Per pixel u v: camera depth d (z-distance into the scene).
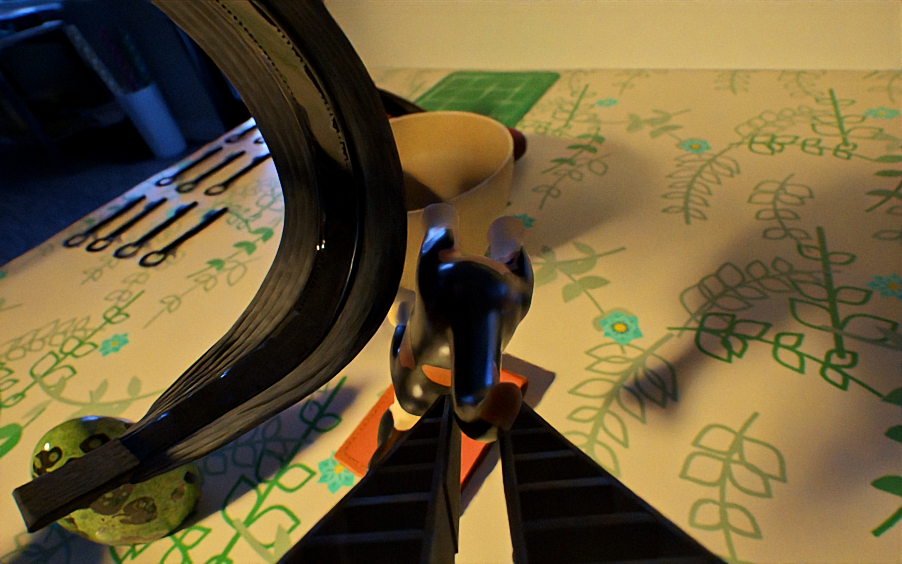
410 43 0.936
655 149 0.569
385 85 0.923
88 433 0.262
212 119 2.876
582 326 0.387
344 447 0.328
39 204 2.783
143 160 3.011
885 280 0.367
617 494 0.099
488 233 0.197
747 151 0.531
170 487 0.296
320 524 0.101
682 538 0.083
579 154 0.593
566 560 0.093
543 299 0.418
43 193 2.902
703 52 0.697
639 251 0.441
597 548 0.091
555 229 0.489
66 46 2.875
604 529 0.090
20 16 2.752
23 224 2.610
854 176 0.465
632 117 0.640
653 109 0.646
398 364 0.197
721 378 0.330
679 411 0.318
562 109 0.698
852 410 0.298
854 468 0.273
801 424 0.297
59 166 3.220
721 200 0.475
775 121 0.567
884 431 0.285
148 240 0.629
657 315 0.382
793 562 0.246
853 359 0.323
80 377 0.453
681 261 0.422
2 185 3.145
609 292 0.410
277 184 0.685
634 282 0.413
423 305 0.162
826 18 0.606
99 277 0.583
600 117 0.657
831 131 0.530
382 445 0.201
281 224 0.598
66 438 0.257
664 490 0.283
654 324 0.376
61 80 3.529
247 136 0.853
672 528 0.085
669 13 0.688
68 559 0.319
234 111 2.832
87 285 0.574
